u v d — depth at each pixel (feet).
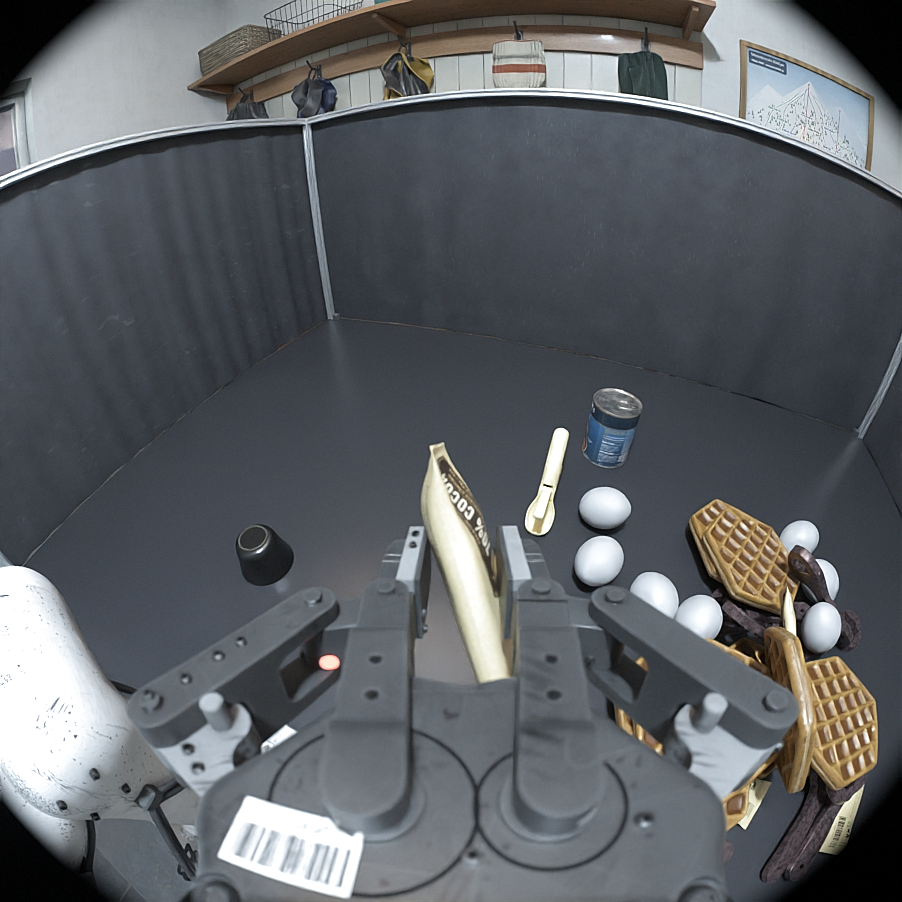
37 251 1.287
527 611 0.284
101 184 1.507
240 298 3.012
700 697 0.186
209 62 3.153
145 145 1.650
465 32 2.871
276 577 1.648
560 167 2.426
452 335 3.653
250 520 1.944
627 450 2.136
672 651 0.220
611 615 0.269
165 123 3.479
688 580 1.565
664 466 2.173
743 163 1.774
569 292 3.044
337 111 2.620
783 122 2.184
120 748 0.359
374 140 2.792
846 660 1.033
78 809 0.238
